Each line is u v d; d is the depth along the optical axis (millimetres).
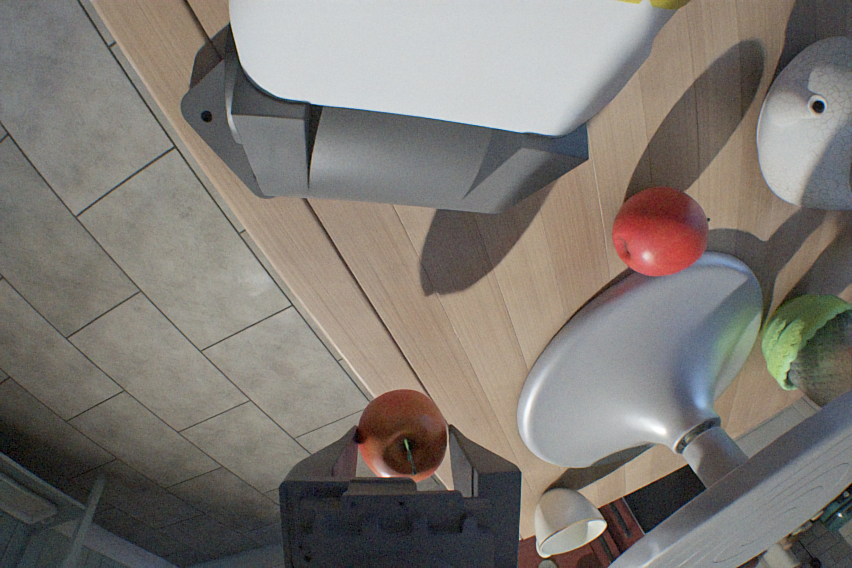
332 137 78
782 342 341
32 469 1573
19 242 1010
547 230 266
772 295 356
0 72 756
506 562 168
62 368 1290
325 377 1522
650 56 208
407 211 242
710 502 176
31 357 1238
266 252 241
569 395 344
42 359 1252
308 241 242
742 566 1183
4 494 1333
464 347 314
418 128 79
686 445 324
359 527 150
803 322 324
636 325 309
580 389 340
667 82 219
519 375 345
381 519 150
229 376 1441
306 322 1365
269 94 59
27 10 699
